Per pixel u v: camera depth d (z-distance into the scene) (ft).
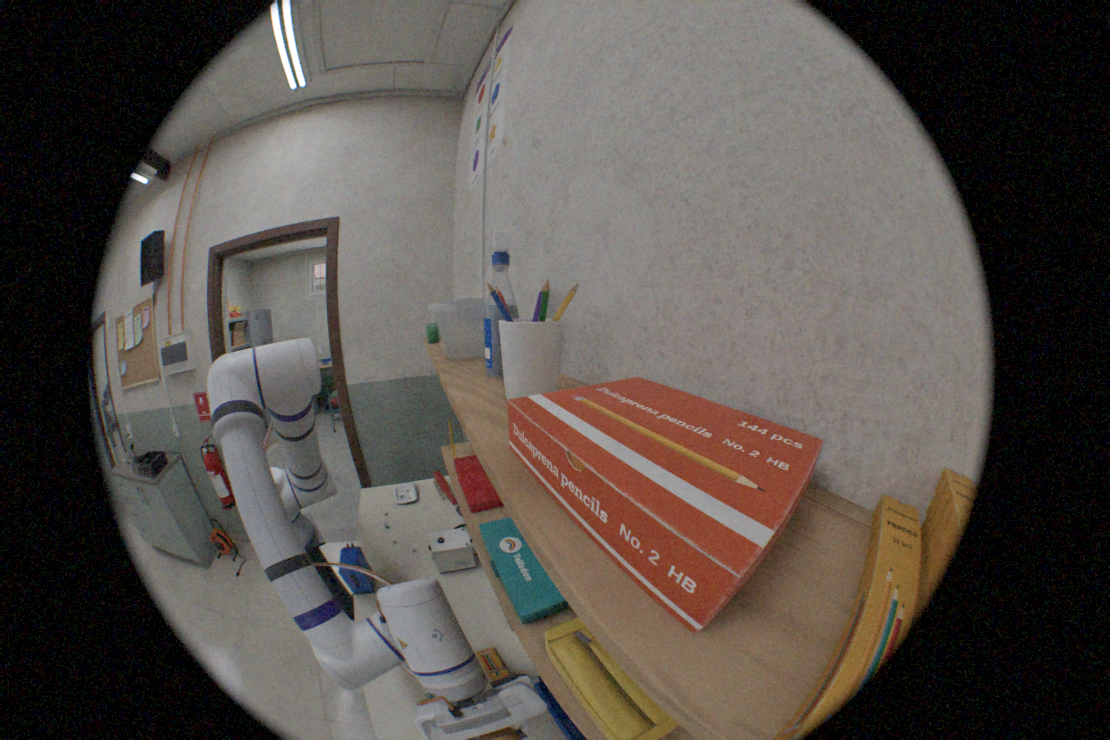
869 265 0.287
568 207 1.367
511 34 1.638
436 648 0.707
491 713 0.463
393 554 2.410
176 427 2.175
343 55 1.610
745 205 0.567
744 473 0.365
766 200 0.503
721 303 0.718
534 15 1.162
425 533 2.827
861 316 0.337
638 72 0.691
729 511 0.290
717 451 0.445
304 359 1.476
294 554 0.836
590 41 0.820
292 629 1.966
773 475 0.341
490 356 1.504
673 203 0.796
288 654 1.379
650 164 0.832
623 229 1.042
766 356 0.605
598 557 0.404
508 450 0.778
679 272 0.841
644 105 0.748
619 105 0.859
